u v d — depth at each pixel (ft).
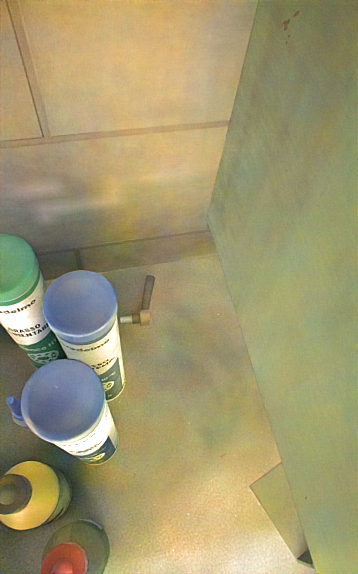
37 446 1.557
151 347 1.776
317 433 0.716
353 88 0.483
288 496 1.522
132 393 1.677
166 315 1.852
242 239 0.941
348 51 0.482
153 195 1.686
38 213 1.632
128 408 1.648
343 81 0.499
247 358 1.783
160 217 1.831
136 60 1.147
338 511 0.684
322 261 0.612
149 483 1.524
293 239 0.693
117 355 1.280
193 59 1.182
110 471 1.534
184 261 1.993
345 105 0.502
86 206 1.657
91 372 0.927
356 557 0.650
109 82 1.190
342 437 0.633
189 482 1.536
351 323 0.563
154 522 1.466
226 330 1.838
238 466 1.574
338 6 0.488
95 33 1.059
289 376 0.798
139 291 1.899
